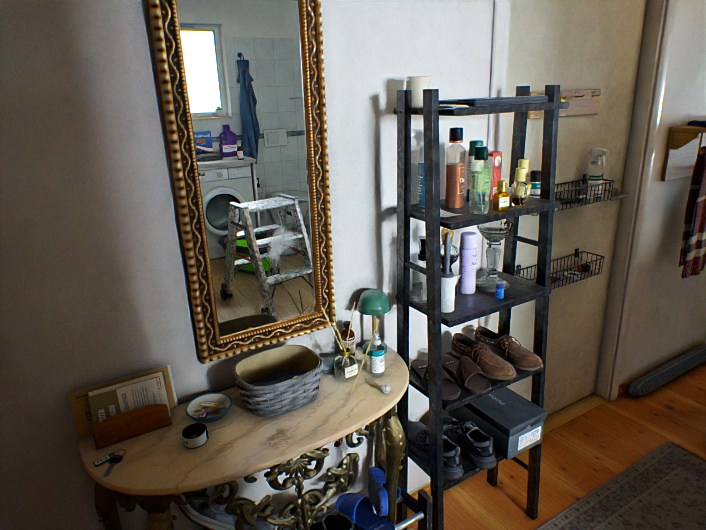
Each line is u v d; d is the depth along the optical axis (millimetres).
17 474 1180
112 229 1151
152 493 1050
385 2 1358
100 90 1069
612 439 2270
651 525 1817
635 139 2166
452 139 1394
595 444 2242
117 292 1192
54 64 1017
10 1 957
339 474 1285
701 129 2106
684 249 2340
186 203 1186
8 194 1032
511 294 1550
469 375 1543
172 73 1107
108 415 1184
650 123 2118
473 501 1956
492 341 1734
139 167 1147
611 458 2155
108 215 1139
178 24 1090
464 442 1674
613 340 2444
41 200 1065
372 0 1337
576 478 2053
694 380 2695
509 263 1716
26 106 1011
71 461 1237
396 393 1348
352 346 1527
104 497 1232
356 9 1320
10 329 1096
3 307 1079
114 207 1141
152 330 1258
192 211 1210
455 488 2023
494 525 1846
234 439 1189
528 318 2144
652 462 2118
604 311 2442
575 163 2043
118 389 1194
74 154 1075
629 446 2223
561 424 2378
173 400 1287
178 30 1089
